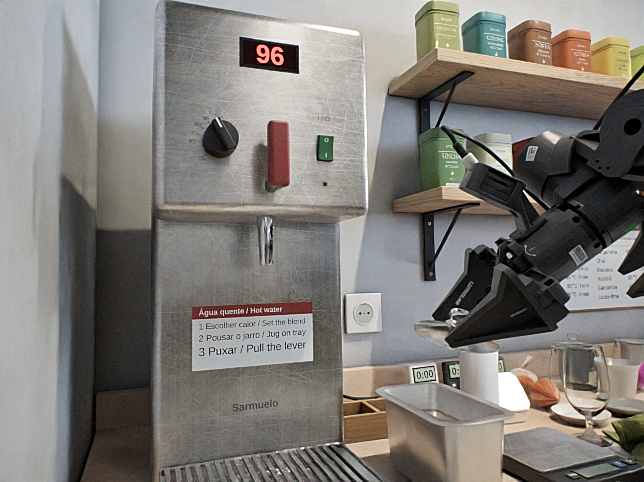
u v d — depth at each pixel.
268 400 0.587
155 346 0.550
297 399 0.599
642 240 0.628
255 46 0.517
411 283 1.044
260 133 0.514
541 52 1.038
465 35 1.041
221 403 0.567
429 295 1.057
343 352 0.979
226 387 0.571
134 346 0.845
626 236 1.269
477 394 0.719
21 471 0.344
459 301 0.487
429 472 0.538
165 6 0.490
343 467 0.530
